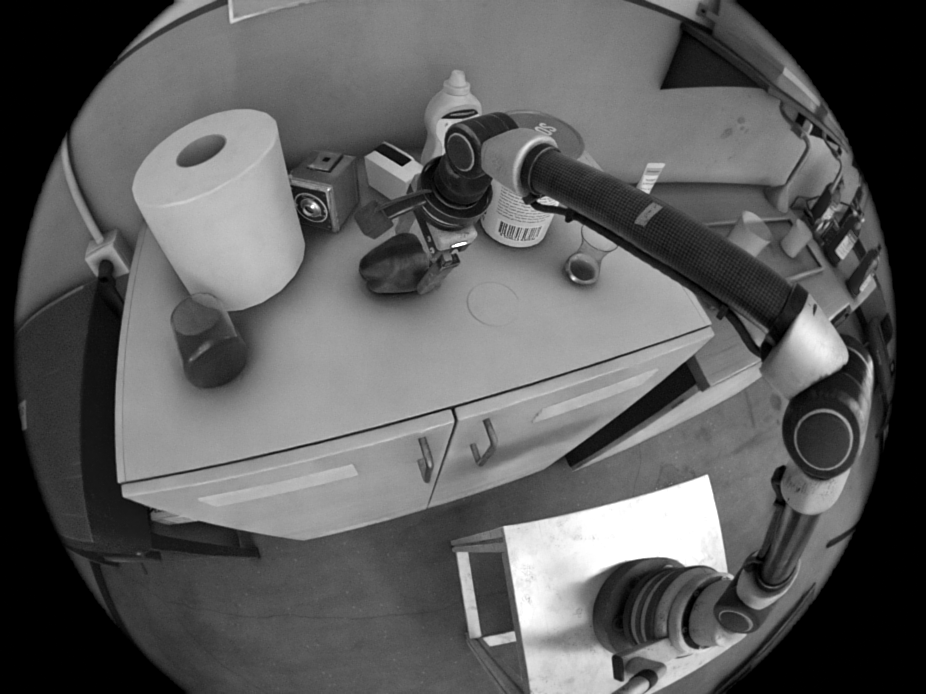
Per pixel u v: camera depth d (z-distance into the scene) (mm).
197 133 389
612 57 620
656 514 585
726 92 735
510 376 495
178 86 418
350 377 473
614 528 571
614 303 570
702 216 963
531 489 1444
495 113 279
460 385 482
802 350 144
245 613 1088
